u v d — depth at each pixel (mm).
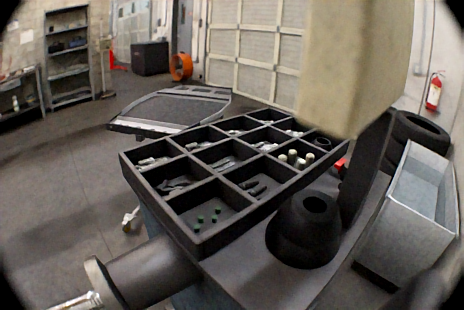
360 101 159
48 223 1249
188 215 426
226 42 3976
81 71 3333
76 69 3502
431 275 122
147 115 1118
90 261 309
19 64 2611
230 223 351
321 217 324
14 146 2126
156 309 918
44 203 1409
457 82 1522
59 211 1377
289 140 616
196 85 1596
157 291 335
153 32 5868
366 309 896
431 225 706
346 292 1019
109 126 959
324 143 669
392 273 898
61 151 2122
